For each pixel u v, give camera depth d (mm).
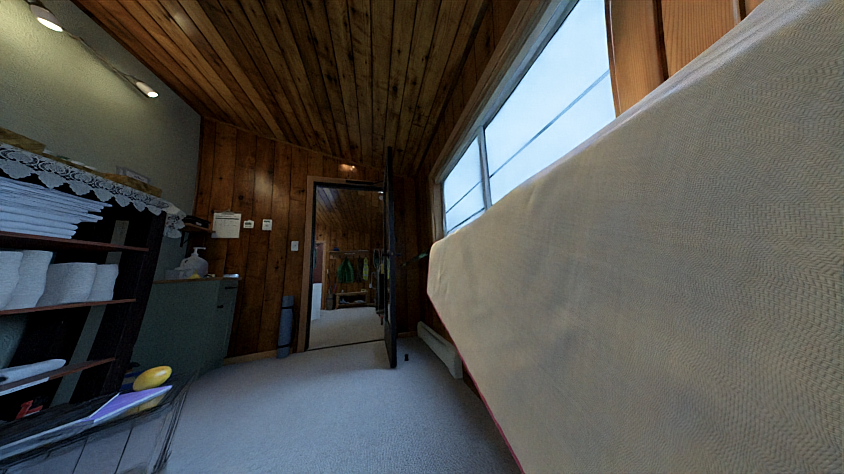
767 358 61
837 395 55
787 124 58
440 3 1243
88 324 1632
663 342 76
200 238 2290
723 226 65
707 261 67
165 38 1775
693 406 72
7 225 1149
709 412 70
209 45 1730
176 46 1810
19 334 1418
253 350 2231
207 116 2502
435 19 1300
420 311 2740
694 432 73
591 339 97
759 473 65
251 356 2208
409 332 2643
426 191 2432
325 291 6281
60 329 1442
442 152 1848
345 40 1479
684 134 72
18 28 1500
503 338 152
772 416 62
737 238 63
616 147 88
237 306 2260
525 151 1085
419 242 2791
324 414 1201
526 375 133
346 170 2816
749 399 64
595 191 94
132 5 1635
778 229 58
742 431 66
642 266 80
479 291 186
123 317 1492
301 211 2578
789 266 58
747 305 62
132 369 1727
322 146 2633
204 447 1098
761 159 60
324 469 875
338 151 2680
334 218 5706
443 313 275
